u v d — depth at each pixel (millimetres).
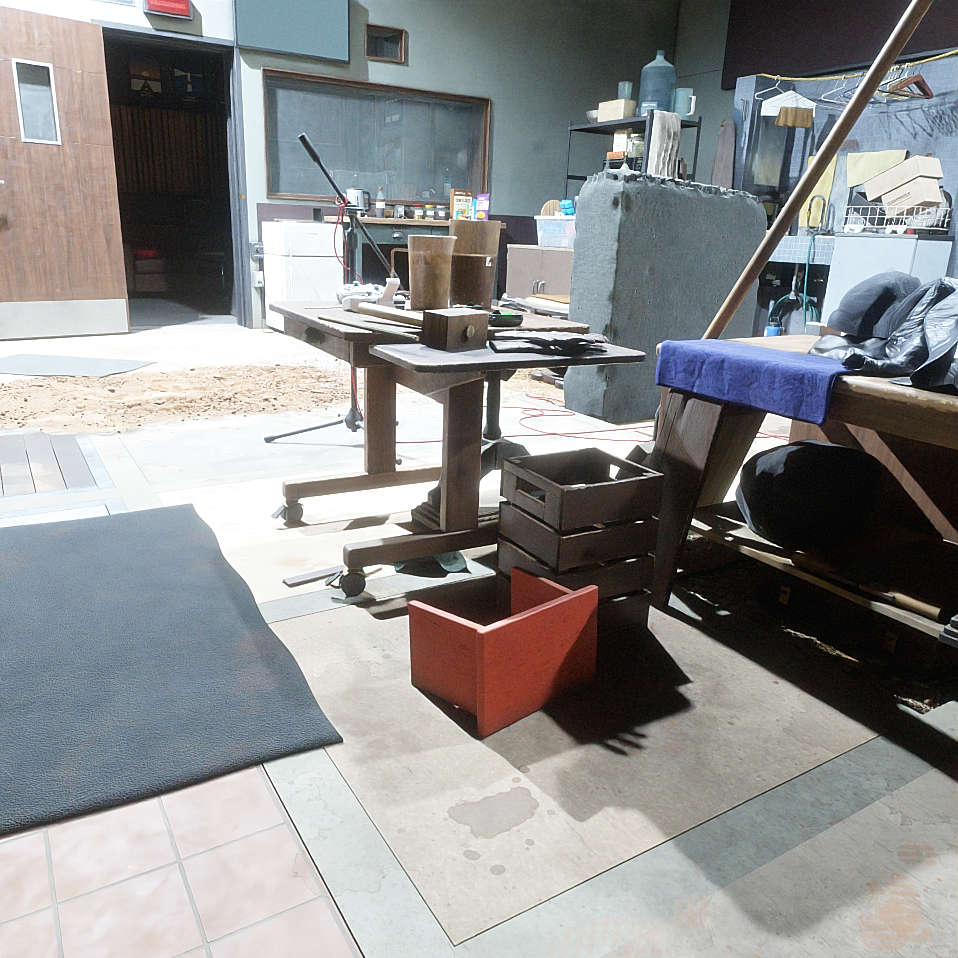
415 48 6469
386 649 1637
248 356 5112
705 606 1882
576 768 1295
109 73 8393
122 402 3683
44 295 5418
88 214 5478
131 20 5398
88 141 5366
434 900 1030
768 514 1865
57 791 1189
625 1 7374
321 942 964
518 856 1108
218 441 3125
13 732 1320
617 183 3501
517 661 1380
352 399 3114
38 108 5264
